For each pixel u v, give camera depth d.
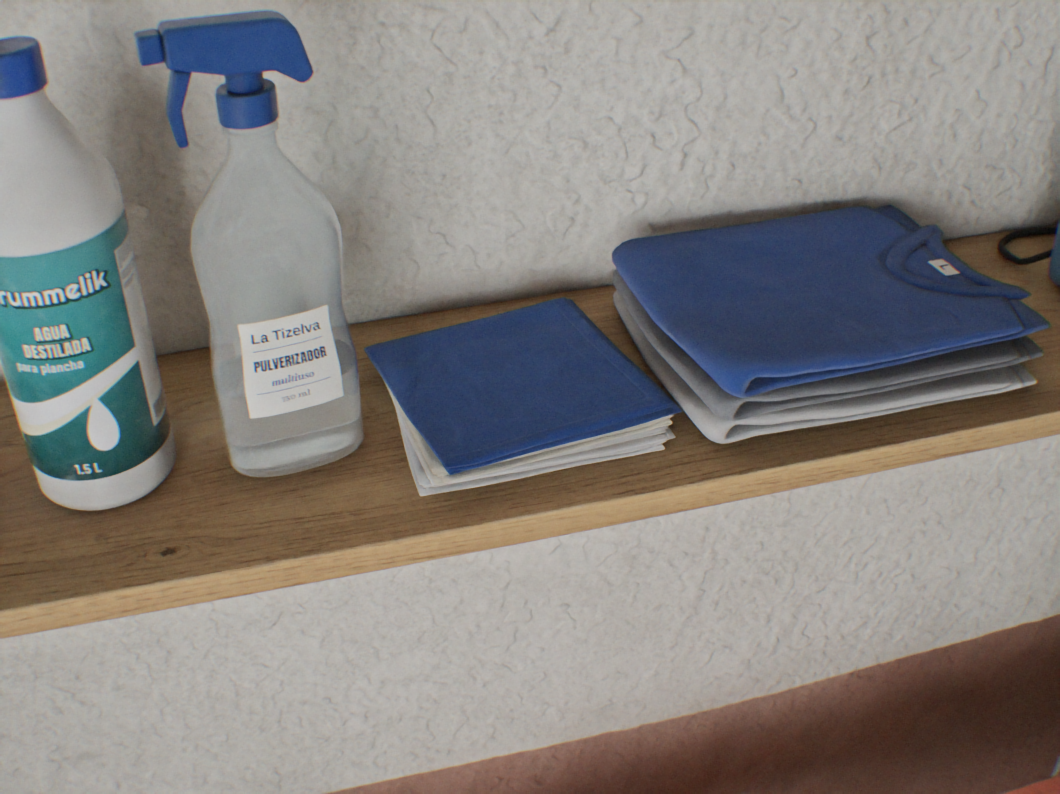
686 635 1.226
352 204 0.852
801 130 0.920
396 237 0.877
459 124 0.840
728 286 0.842
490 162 0.864
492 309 0.920
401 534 0.704
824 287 0.845
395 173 0.848
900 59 0.906
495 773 1.271
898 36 0.894
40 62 0.595
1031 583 1.355
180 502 0.729
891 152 0.955
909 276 0.860
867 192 0.971
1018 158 0.994
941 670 1.403
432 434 0.749
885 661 1.357
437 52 0.805
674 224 0.938
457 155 0.853
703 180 0.922
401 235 0.877
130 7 0.728
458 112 0.834
